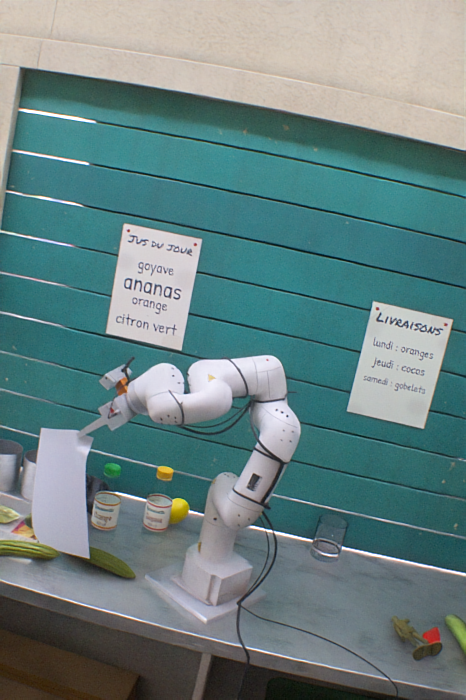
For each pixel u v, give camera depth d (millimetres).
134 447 2017
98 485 1953
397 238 1796
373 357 1867
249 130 1789
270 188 1813
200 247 1867
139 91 1804
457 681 1480
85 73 1777
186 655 2176
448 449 1895
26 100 1848
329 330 1870
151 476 2030
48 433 1706
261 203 1824
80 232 1906
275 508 2000
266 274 1863
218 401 1465
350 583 1820
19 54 1788
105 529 1768
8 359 2013
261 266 1860
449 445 1892
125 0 1770
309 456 1952
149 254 1890
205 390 1466
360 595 1771
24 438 2060
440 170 1745
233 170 1816
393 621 1661
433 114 1685
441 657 1560
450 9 1668
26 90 1842
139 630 1508
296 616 1630
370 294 1837
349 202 1793
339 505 1971
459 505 1924
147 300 1917
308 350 1890
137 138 1830
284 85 1719
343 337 1869
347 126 1773
